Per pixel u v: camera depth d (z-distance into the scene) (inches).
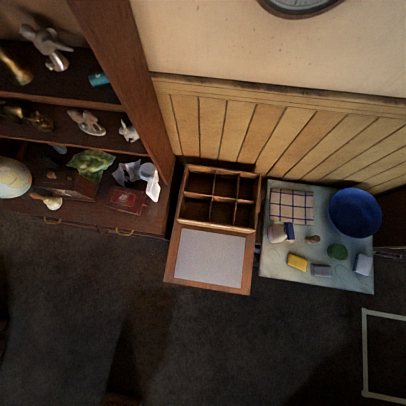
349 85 22.69
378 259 71.02
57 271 73.24
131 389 64.95
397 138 29.05
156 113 28.50
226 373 65.13
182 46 21.28
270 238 43.22
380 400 62.48
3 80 21.12
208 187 47.37
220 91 25.39
